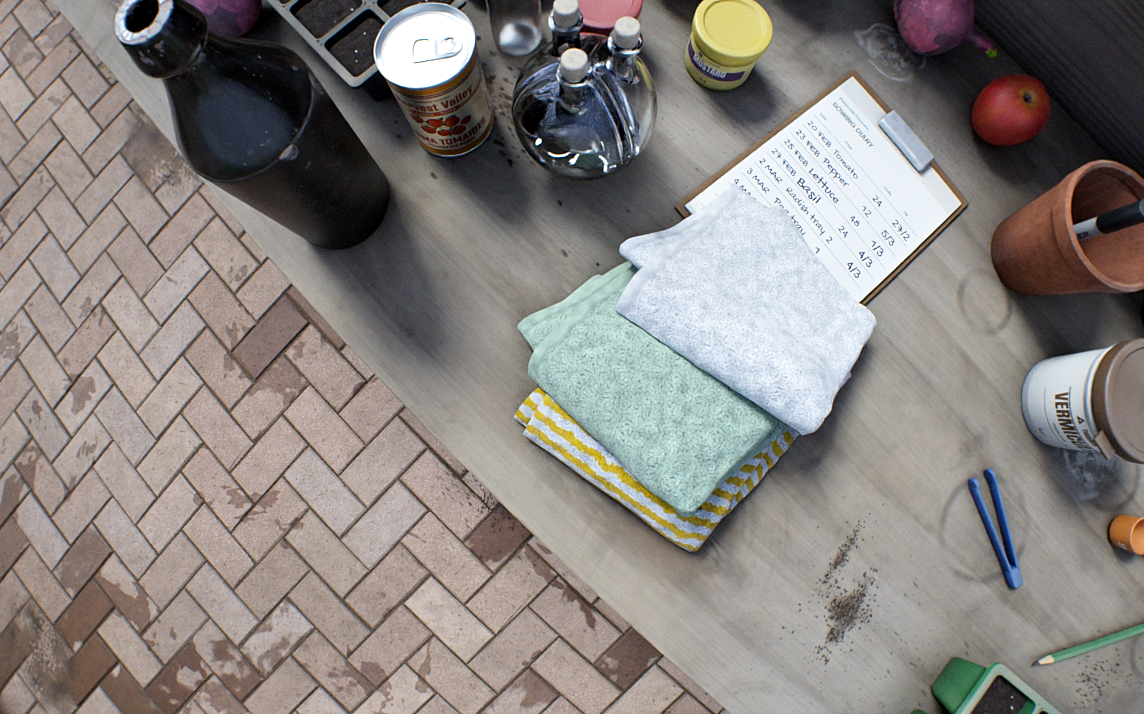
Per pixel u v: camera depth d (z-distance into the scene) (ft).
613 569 1.364
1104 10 1.204
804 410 1.112
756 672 1.334
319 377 4.204
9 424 4.156
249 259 4.305
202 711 3.916
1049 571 1.353
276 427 4.164
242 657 3.972
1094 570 1.352
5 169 4.415
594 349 1.243
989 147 1.484
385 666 3.975
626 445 1.177
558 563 4.066
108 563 4.037
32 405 4.178
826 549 1.366
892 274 1.428
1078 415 1.192
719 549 1.368
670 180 1.466
